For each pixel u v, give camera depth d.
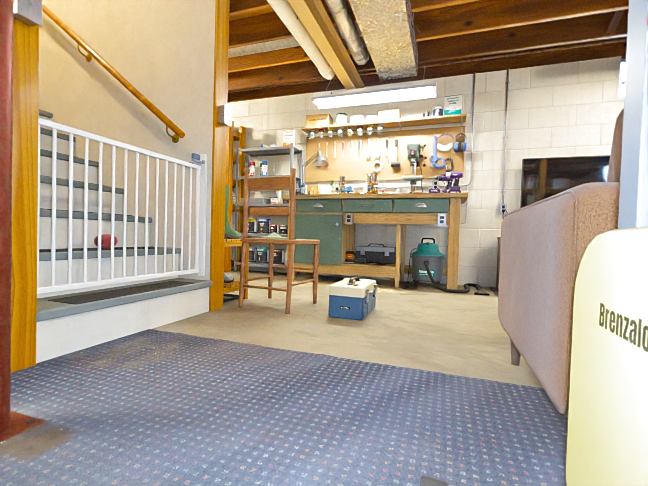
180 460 0.713
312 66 3.763
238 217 4.377
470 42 3.198
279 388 1.060
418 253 3.351
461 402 1.003
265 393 1.024
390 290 3.106
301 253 3.583
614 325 0.365
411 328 1.822
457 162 3.586
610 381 0.370
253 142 4.416
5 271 0.784
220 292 2.157
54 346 1.256
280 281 3.488
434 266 3.295
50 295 1.459
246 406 0.944
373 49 2.742
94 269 1.639
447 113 3.506
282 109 4.274
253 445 0.771
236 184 4.158
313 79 3.788
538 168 3.280
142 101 2.116
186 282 1.943
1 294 0.776
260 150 4.164
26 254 1.146
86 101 2.407
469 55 3.206
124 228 1.573
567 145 3.283
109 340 1.464
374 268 3.349
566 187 3.207
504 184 3.450
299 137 4.203
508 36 3.094
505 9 2.738
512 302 1.095
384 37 2.566
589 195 0.625
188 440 0.782
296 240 2.110
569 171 3.198
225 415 0.894
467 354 1.435
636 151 0.380
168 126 2.056
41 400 0.944
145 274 1.693
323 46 2.759
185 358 1.287
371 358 1.355
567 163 3.202
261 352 1.376
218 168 2.095
